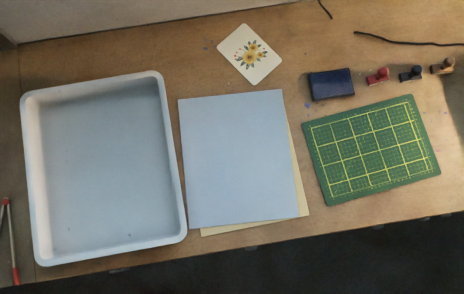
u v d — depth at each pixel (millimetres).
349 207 1203
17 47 1289
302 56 1284
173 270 2044
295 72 1275
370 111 1250
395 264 2050
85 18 1228
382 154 1227
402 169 1219
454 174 1220
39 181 1184
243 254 2058
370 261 2053
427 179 1217
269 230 1191
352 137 1236
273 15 1308
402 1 1317
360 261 2053
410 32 1298
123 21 1275
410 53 1286
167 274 2041
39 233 1131
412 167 1220
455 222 2086
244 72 1273
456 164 1225
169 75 1272
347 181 1213
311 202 1205
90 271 1170
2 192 1209
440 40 1294
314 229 1192
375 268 2047
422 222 2086
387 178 1214
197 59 1282
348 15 1308
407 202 1205
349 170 1218
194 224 1188
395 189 1212
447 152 1231
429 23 1304
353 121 1244
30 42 1303
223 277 2038
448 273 2043
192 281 2035
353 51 1287
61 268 1172
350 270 2045
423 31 1299
